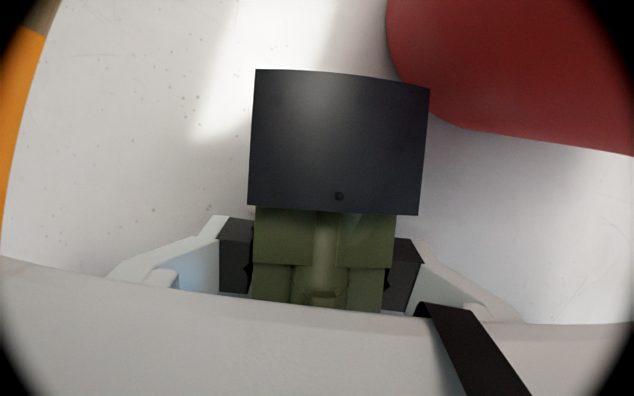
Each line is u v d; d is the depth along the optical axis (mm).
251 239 82
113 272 59
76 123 101
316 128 61
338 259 76
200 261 75
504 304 66
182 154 105
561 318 128
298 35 105
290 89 60
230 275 84
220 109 105
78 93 99
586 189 123
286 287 81
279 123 61
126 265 62
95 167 103
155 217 107
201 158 106
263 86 61
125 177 104
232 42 103
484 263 121
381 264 78
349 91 61
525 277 124
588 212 124
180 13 100
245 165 108
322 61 107
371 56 108
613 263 129
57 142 100
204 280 79
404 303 87
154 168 105
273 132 61
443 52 68
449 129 114
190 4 100
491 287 122
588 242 126
